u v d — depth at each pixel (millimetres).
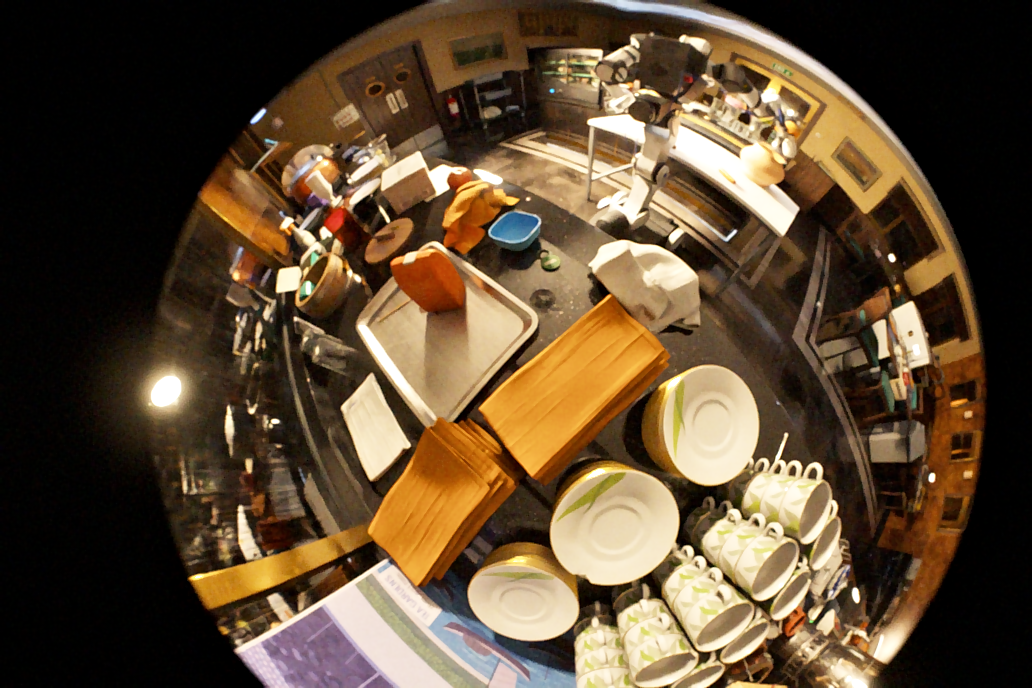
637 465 394
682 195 1575
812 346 1368
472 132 1940
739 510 297
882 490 1078
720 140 804
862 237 1180
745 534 222
